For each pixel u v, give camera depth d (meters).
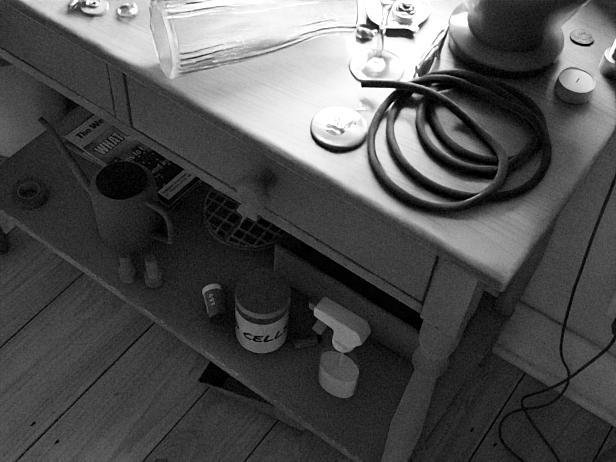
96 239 1.480
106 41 0.884
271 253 1.483
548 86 0.879
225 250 1.481
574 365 1.501
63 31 0.901
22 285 1.638
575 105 0.864
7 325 1.583
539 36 0.847
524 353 1.568
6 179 1.552
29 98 1.697
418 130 0.819
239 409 1.505
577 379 1.522
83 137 1.610
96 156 1.582
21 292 1.629
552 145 0.827
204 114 0.840
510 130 0.837
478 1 0.818
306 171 0.797
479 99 0.862
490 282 0.738
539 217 0.770
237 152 0.904
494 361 1.594
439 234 0.752
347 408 1.310
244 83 0.857
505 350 1.590
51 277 1.654
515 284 1.353
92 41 0.884
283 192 0.900
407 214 0.764
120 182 1.479
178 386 1.526
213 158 0.942
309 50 0.893
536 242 0.756
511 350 1.586
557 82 0.866
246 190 0.872
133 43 0.884
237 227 1.493
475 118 0.844
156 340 1.581
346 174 0.789
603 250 1.301
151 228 1.449
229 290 1.431
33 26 0.995
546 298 1.456
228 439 1.470
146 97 0.944
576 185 0.801
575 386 1.539
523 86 0.877
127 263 1.392
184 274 1.445
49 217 1.504
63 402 1.494
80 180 1.480
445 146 0.818
